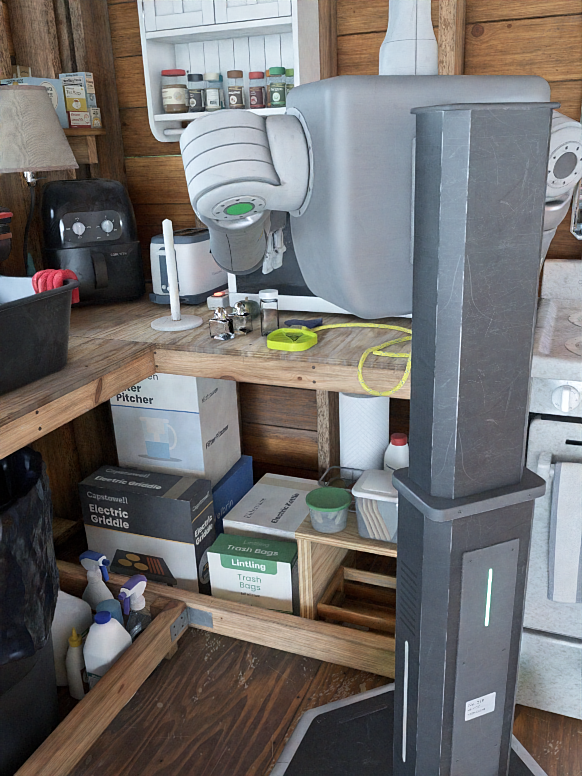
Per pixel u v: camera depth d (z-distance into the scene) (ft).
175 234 6.708
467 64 6.320
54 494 8.141
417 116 2.304
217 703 5.610
